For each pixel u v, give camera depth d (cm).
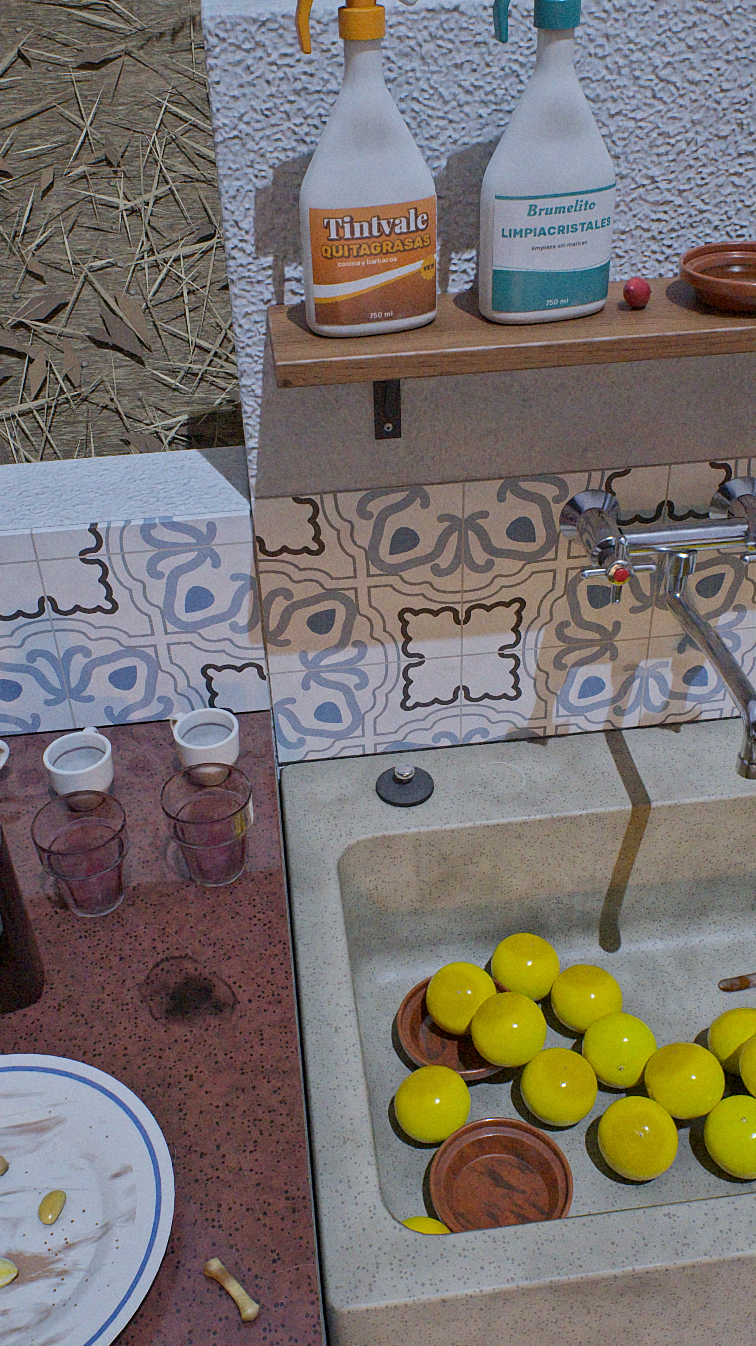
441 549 118.9
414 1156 116.0
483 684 129.3
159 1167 82.6
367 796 127.5
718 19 94.4
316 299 94.5
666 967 133.5
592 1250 87.6
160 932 102.6
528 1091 116.0
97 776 112.2
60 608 116.6
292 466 112.2
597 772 129.5
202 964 99.6
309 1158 93.4
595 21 93.4
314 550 117.2
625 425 113.9
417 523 116.8
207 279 145.2
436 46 93.1
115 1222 80.2
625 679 131.2
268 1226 81.3
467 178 99.1
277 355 93.8
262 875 107.6
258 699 125.8
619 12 93.3
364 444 111.8
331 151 88.8
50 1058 89.9
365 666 126.0
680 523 114.5
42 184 148.7
